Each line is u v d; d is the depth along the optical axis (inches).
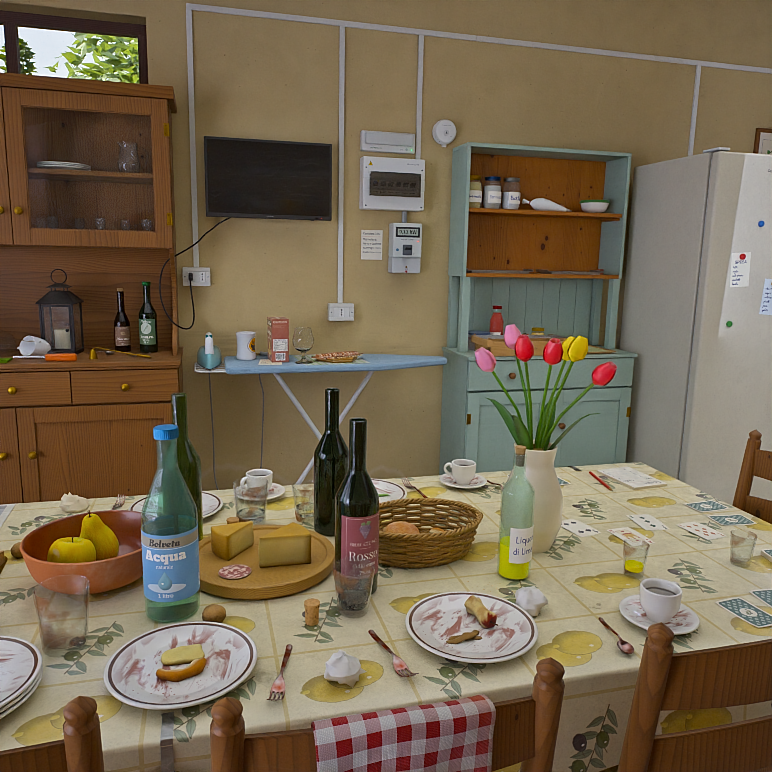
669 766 32.69
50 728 31.63
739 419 122.91
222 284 122.36
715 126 142.50
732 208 114.59
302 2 117.39
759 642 31.86
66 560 43.29
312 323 127.87
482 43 126.71
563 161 134.57
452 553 49.24
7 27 110.48
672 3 135.07
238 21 115.33
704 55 138.93
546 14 128.91
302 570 46.33
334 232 125.90
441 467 138.51
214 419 126.33
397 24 122.15
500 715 27.15
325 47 119.67
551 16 129.23
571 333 141.71
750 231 116.33
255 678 35.67
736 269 116.95
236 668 35.71
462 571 48.39
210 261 121.13
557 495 50.95
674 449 125.00
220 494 62.97
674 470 125.16
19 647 36.07
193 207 118.28
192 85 114.77
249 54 116.69
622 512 60.47
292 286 125.65
